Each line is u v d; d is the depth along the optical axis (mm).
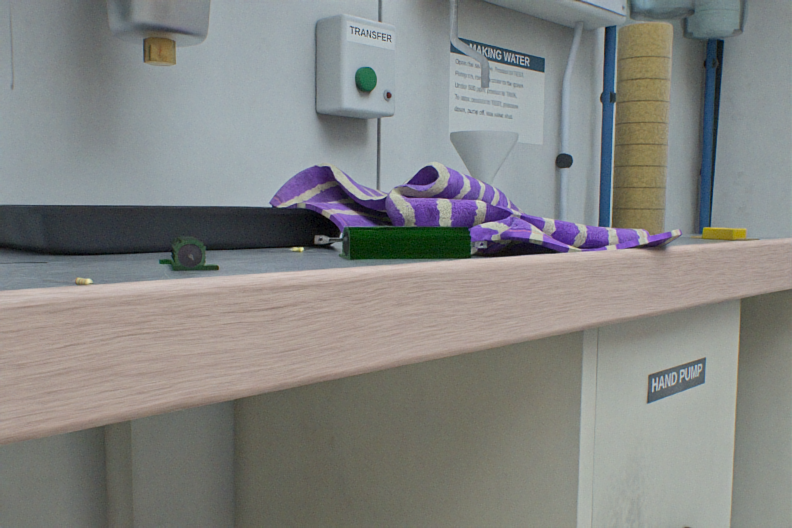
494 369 558
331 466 694
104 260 444
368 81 817
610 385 533
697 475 645
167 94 715
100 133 673
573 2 1037
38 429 239
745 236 813
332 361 321
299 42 818
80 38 656
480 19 1023
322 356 317
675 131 1437
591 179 1242
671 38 902
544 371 528
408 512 627
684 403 619
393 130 923
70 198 659
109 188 682
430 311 362
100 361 251
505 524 557
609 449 538
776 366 900
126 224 489
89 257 465
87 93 663
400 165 935
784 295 890
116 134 684
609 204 1200
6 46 615
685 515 633
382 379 642
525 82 1101
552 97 1151
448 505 596
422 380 610
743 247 622
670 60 904
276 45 797
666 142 909
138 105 696
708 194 1453
